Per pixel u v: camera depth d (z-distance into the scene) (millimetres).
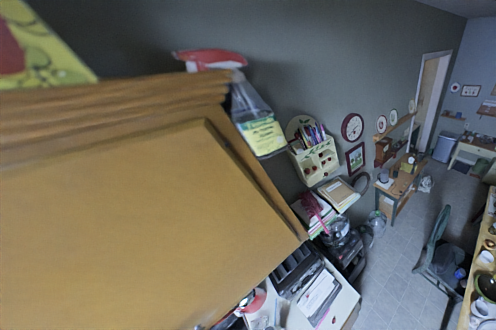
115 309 346
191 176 357
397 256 1994
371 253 2030
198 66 357
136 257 339
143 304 382
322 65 815
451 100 3009
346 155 1259
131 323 378
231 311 775
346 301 978
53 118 214
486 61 2409
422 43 1539
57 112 216
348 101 1065
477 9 1628
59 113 217
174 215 361
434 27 1601
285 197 969
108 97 233
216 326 868
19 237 233
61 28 328
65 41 336
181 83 281
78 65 254
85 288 301
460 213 2466
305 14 664
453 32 2063
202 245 433
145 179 306
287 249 722
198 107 336
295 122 817
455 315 1554
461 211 2494
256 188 491
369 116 1328
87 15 343
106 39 368
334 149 1014
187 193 364
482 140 2760
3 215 218
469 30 2346
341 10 778
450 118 3199
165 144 308
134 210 310
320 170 985
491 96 2596
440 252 1433
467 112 2945
